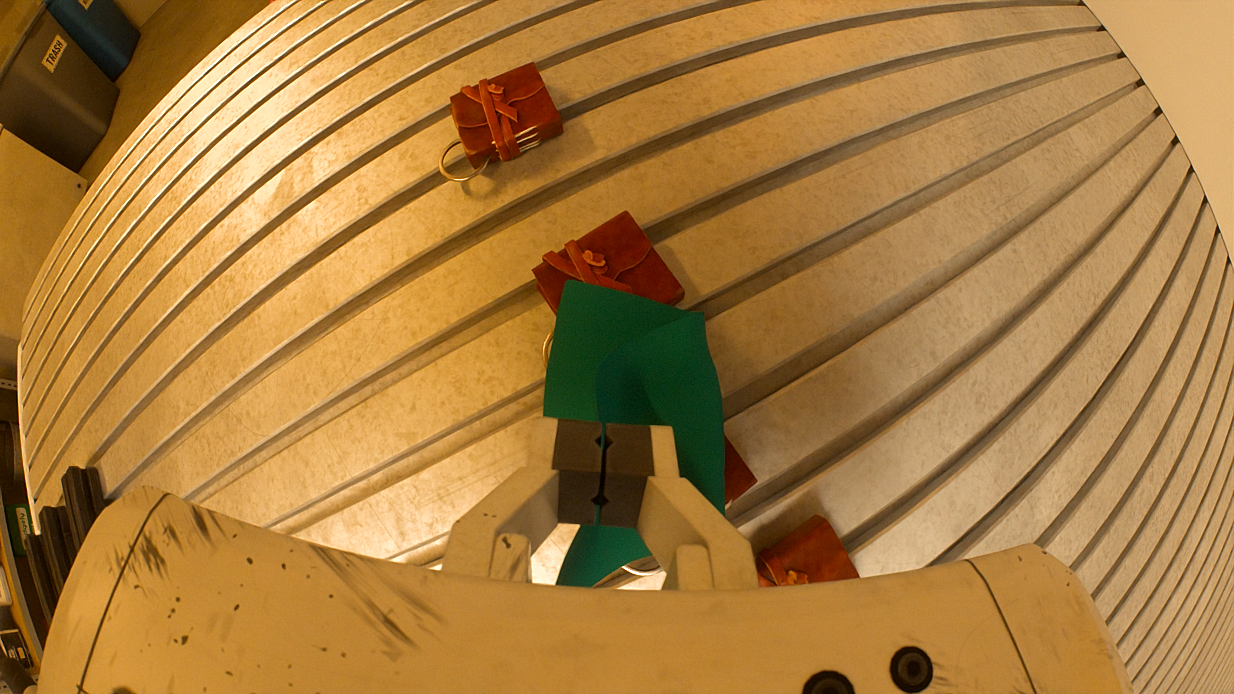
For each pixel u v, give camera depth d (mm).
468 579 60
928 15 217
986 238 201
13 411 795
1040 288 195
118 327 209
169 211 215
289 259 200
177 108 236
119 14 1191
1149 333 174
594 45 221
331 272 197
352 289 195
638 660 52
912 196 203
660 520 91
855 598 61
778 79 206
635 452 98
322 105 218
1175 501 150
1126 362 175
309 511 190
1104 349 175
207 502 180
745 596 62
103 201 229
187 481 182
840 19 216
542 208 210
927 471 172
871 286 186
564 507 98
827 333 184
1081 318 179
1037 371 176
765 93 205
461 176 192
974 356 186
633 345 158
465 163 211
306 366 190
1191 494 148
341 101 217
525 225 196
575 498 96
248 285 199
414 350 191
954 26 215
